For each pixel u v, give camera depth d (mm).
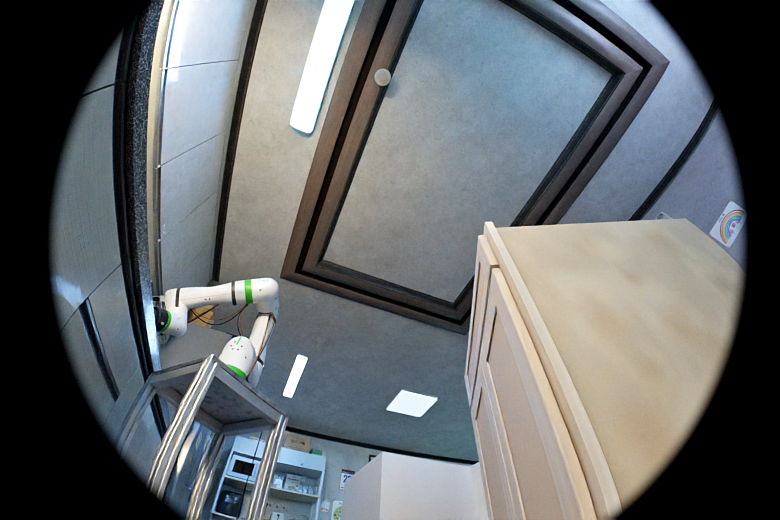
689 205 1892
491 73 1815
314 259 2530
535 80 1829
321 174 2121
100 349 709
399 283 2754
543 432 409
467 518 1336
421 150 2089
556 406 402
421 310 2904
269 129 1960
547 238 745
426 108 1938
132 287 812
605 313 527
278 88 1820
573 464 335
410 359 3287
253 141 2002
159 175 1332
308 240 2467
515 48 1731
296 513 3393
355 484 1568
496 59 1770
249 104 1869
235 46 1533
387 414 3962
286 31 1644
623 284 585
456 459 4835
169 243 1646
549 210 2307
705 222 1743
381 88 1826
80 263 559
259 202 2255
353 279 2648
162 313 1211
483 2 1599
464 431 4259
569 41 1681
